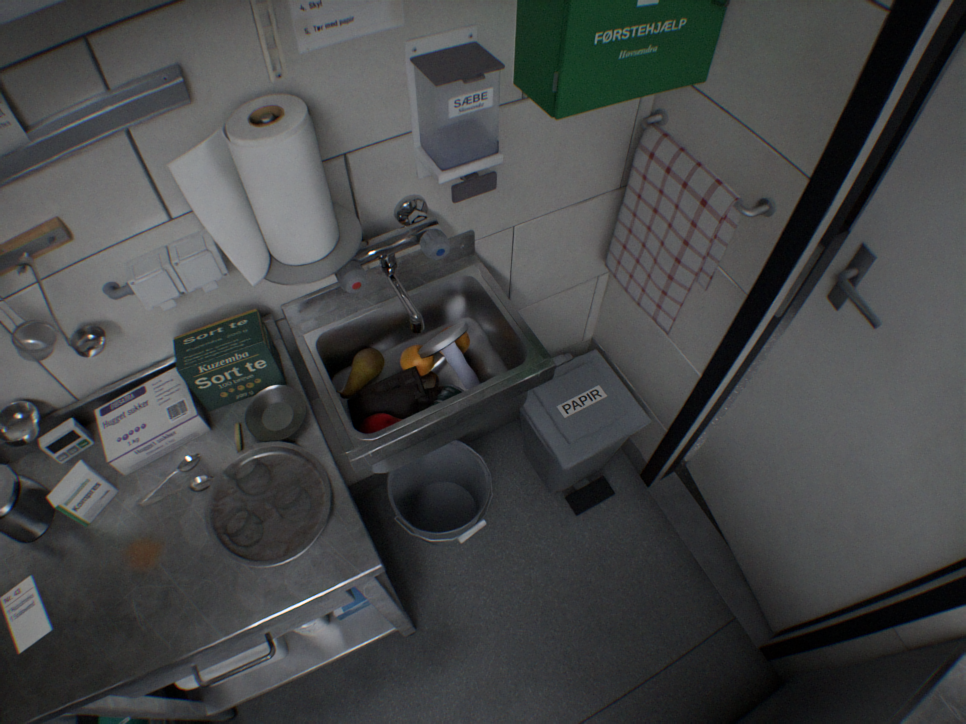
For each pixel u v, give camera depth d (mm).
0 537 821
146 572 809
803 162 830
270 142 605
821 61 712
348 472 1660
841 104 717
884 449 1010
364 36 707
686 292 1147
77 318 799
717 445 1646
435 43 758
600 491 1793
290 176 651
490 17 772
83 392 914
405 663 1547
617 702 1485
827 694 1075
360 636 1388
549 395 1558
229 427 950
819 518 1259
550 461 1574
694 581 1671
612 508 1803
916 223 808
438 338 1102
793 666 1413
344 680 1515
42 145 557
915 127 747
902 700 782
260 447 912
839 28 658
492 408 1075
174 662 742
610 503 1813
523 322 1073
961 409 809
